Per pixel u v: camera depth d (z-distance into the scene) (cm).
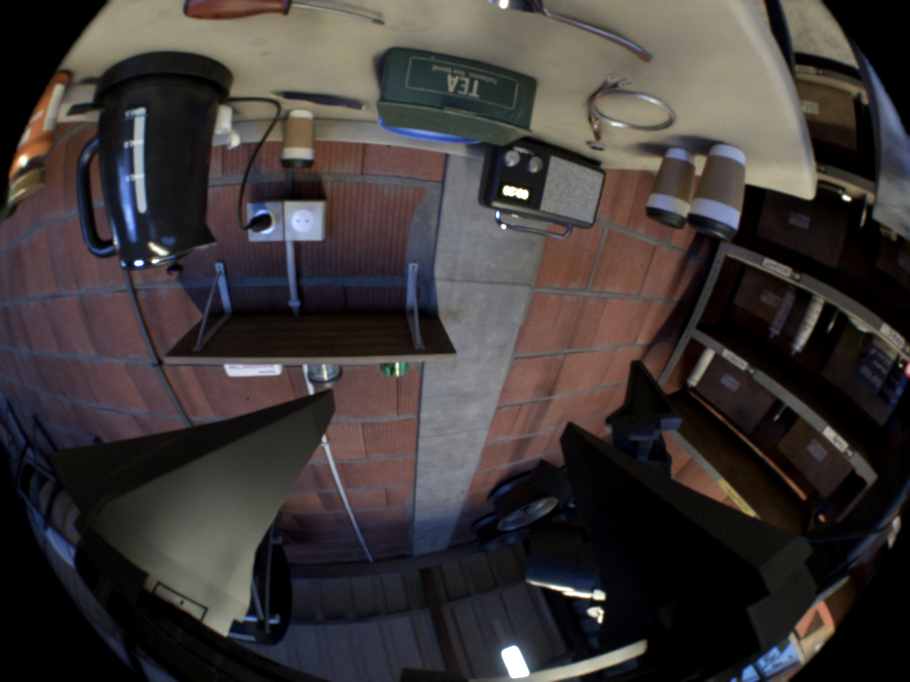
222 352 40.7
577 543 15.6
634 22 8.1
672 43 8.3
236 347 43.1
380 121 34.4
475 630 171.5
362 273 61.5
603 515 5.9
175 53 7.2
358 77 22.6
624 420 17.1
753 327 87.9
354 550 142.2
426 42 15.5
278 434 5.6
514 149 40.7
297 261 54.6
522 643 161.2
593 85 18.0
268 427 5.2
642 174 70.7
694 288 113.1
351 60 18.3
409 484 112.0
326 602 166.2
